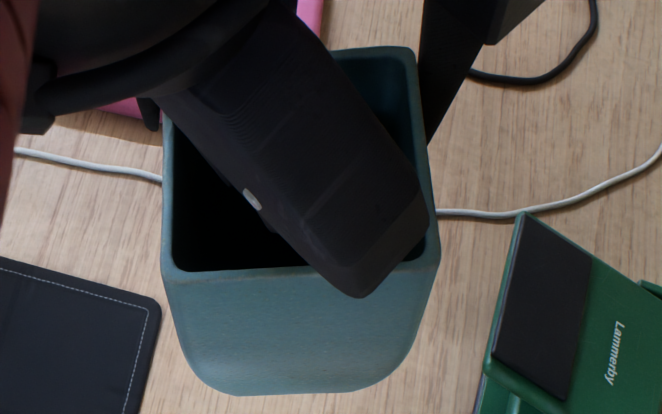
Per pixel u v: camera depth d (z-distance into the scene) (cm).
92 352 68.3
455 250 72.7
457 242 73.0
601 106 78.8
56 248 72.0
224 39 22.2
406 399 67.5
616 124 78.0
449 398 67.6
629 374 62.4
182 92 27.7
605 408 61.1
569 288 63.1
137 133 76.6
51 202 73.7
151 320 69.4
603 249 73.0
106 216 73.3
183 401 67.1
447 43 42.9
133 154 75.7
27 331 68.8
